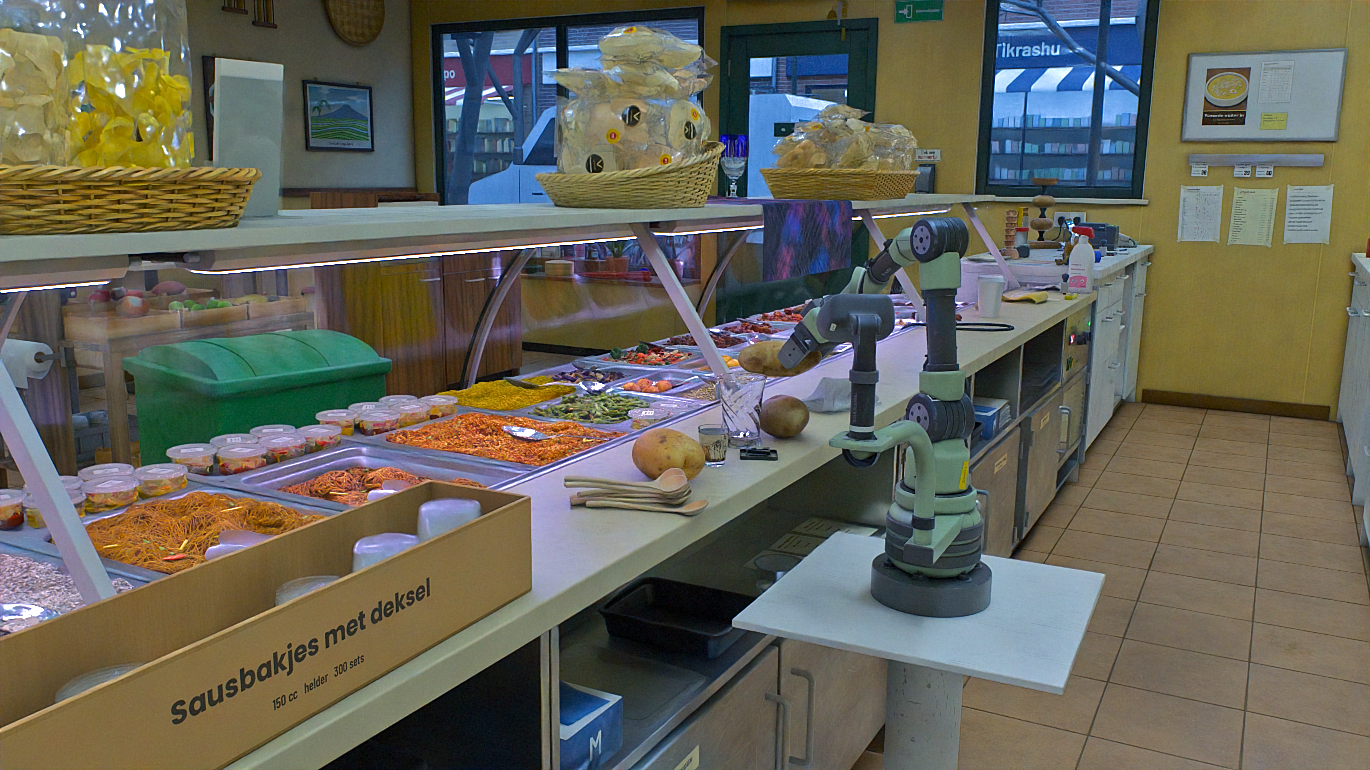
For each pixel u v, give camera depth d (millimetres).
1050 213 6467
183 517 1662
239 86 1503
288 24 7432
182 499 1701
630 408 2439
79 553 1055
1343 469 4957
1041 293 4020
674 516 1448
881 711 2344
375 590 957
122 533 1594
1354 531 4078
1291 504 4410
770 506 2439
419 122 8550
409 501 1189
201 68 6879
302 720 894
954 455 1600
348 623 931
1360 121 5678
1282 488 4638
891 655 1482
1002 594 1690
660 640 1704
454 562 1055
